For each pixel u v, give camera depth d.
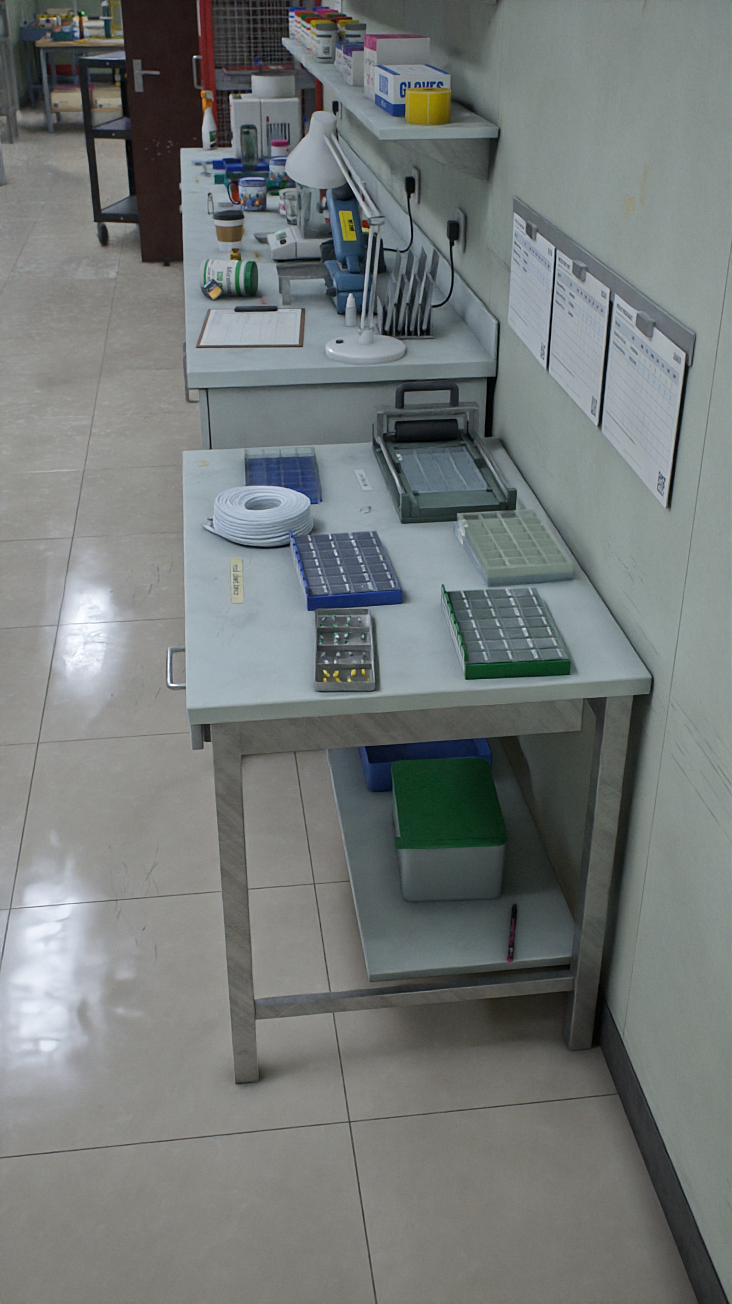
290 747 1.870
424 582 2.081
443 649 1.885
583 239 2.021
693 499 1.630
